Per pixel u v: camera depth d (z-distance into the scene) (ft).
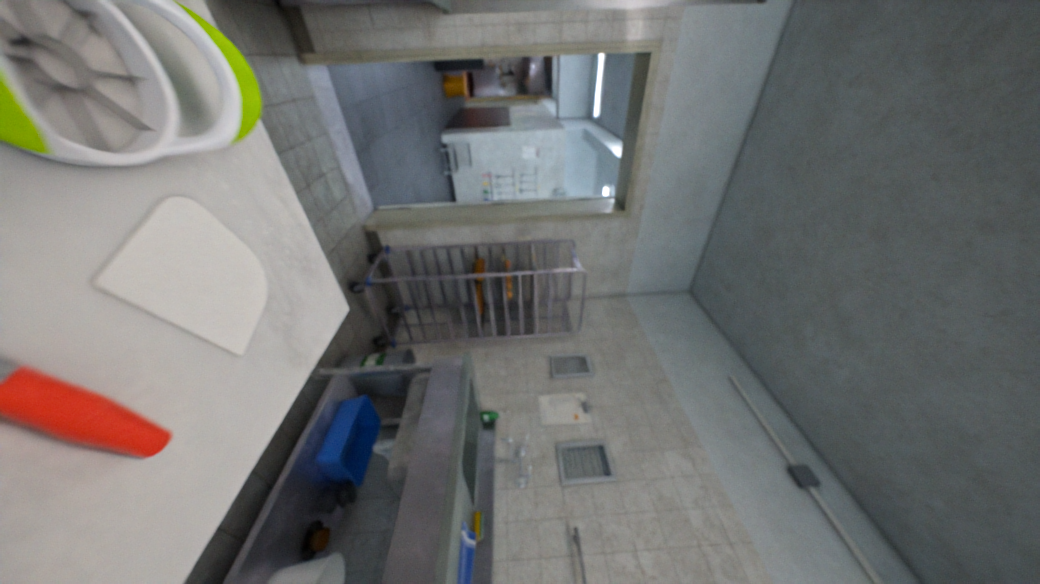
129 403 0.681
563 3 5.874
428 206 8.808
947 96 3.869
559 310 9.342
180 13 0.689
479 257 8.735
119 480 0.657
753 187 7.037
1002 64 3.428
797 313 6.111
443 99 19.342
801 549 4.745
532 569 4.660
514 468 5.807
